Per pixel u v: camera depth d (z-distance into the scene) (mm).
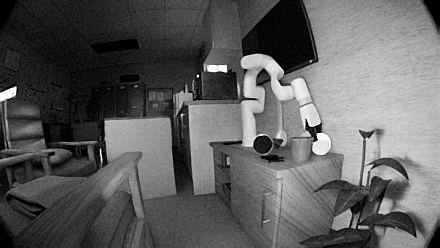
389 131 432
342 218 638
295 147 675
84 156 3607
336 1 554
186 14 2566
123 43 3158
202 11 2520
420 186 250
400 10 236
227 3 1694
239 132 1747
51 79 2848
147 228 566
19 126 616
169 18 2620
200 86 1654
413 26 208
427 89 229
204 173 1662
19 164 585
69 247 81
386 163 245
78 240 102
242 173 909
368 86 520
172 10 2382
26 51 1545
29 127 751
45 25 1410
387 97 431
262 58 927
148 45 3604
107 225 325
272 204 615
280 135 1103
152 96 4726
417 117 293
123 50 3511
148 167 1512
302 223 628
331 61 709
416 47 233
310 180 626
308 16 784
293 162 672
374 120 507
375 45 434
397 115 390
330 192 669
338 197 310
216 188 1619
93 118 3833
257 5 1319
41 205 211
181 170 2621
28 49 1598
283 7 895
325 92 785
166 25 2852
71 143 1067
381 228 390
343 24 569
